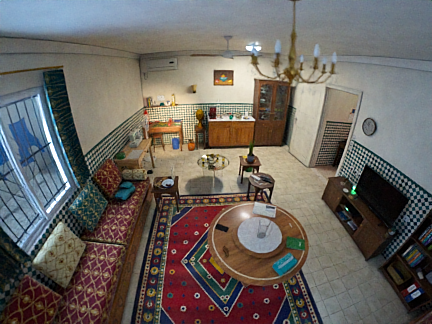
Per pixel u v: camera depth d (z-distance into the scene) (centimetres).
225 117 480.7
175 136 522.7
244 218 197.2
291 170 396.0
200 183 357.8
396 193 148.8
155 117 489.5
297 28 146.3
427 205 115.4
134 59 374.4
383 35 90.3
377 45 121.5
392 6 48.1
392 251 156.3
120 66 303.5
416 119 129.9
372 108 203.0
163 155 468.3
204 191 335.1
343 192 237.4
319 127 353.2
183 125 507.6
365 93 212.4
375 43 117.9
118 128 314.8
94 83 220.5
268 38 221.6
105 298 117.6
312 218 260.9
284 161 434.7
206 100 475.8
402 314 95.4
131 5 90.8
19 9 45.8
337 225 240.1
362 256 180.7
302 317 131.0
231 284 176.6
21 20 56.3
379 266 158.8
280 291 162.9
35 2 47.1
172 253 215.1
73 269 128.3
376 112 196.1
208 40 265.6
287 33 175.4
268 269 141.1
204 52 408.3
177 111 485.9
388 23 67.5
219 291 169.2
